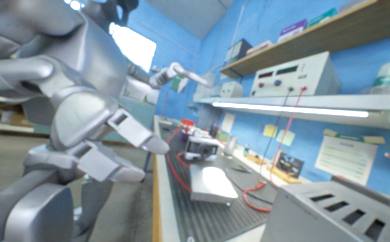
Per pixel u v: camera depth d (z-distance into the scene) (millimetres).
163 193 185
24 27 165
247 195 243
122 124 143
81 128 123
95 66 250
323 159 467
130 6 340
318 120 502
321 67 331
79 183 968
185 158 335
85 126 124
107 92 306
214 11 1829
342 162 422
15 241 193
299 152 544
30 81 158
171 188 198
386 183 341
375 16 350
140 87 2259
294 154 560
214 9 1795
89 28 227
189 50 2570
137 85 2228
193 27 2311
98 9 275
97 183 420
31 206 206
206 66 1976
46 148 277
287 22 766
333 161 442
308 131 533
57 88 157
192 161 330
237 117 983
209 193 180
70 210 267
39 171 254
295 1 749
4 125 1301
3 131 1281
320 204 106
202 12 1911
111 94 327
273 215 121
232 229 156
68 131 122
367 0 357
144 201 981
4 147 1112
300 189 127
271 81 467
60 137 120
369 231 96
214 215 169
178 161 305
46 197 224
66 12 185
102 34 257
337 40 458
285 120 633
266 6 984
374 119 310
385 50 397
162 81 543
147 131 147
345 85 462
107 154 136
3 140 1199
